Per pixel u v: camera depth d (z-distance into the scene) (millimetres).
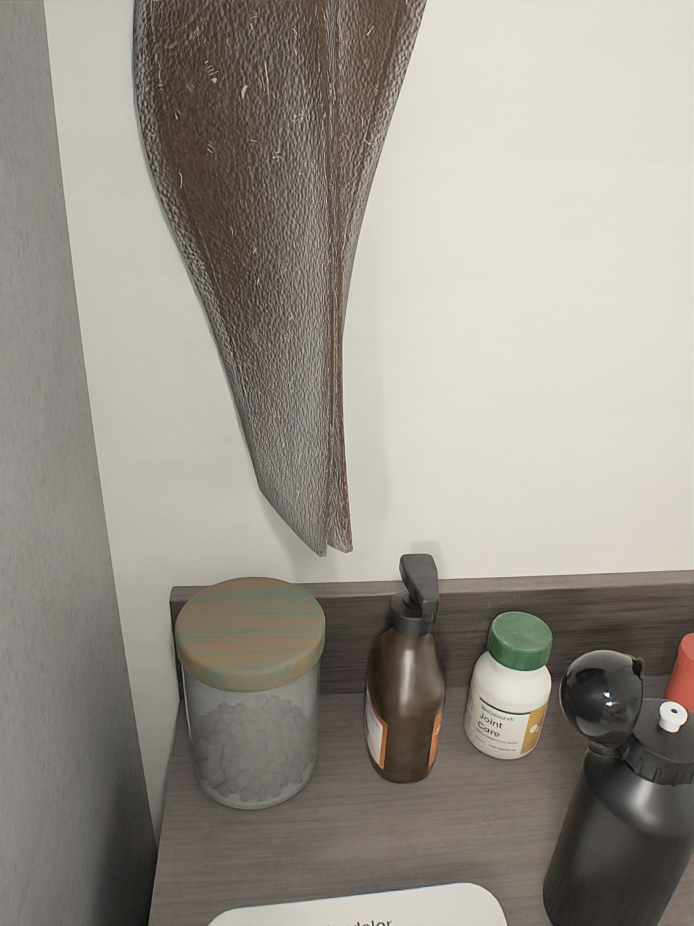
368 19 335
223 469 460
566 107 380
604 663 311
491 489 491
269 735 478
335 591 501
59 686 356
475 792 466
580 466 491
